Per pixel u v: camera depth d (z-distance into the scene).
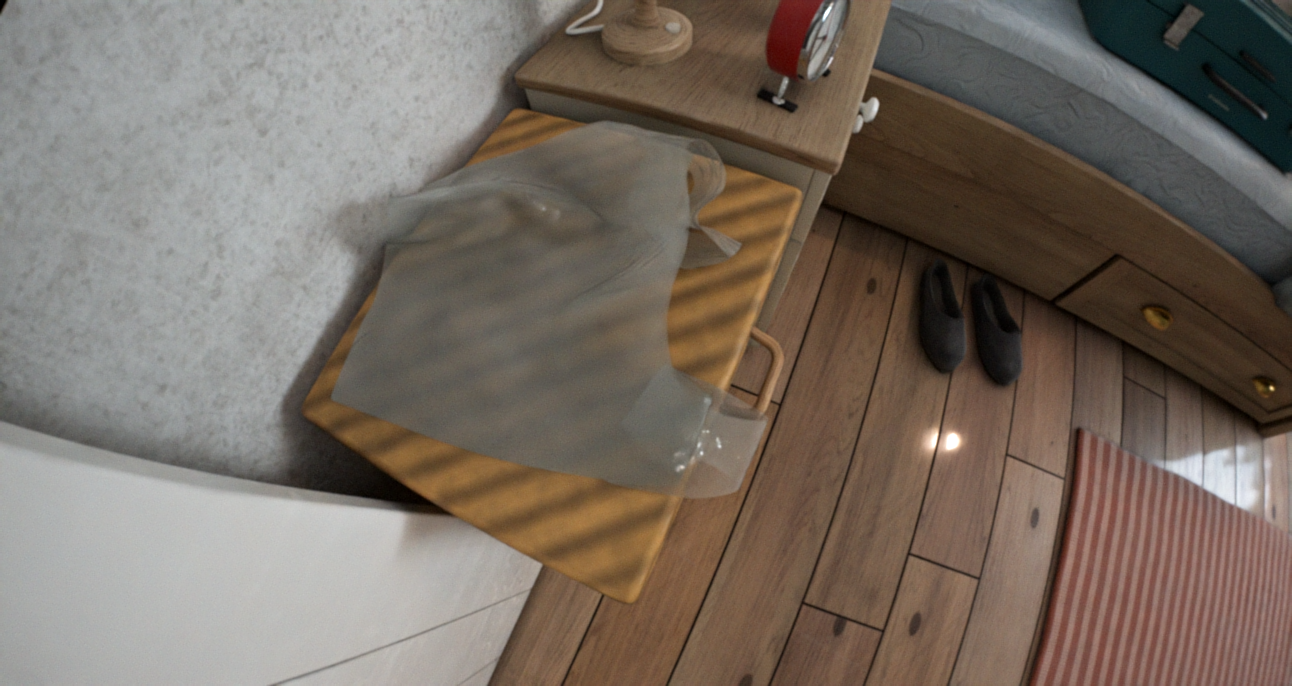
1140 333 0.865
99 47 0.115
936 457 0.855
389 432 0.315
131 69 0.138
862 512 0.819
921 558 0.786
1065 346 0.943
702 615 0.757
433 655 0.440
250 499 0.175
